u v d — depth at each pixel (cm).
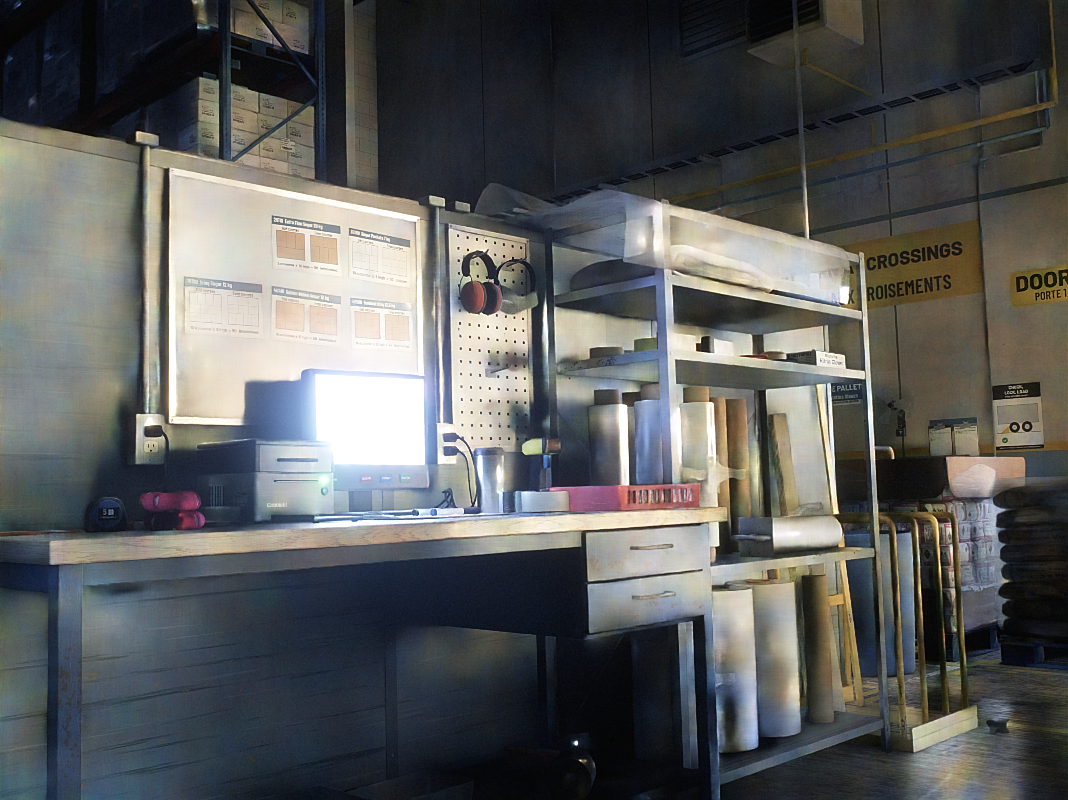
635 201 1343.6
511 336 346.4
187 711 262.2
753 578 431.7
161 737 257.2
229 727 269.5
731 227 350.6
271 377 284.0
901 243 1098.1
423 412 295.2
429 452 319.6
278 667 280.4
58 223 249.9
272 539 199.0
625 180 1335.7
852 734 377.5
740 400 400.7
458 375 329.4
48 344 246.1
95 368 253.2
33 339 243.9
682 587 287.5
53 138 250.2
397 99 1685.0
